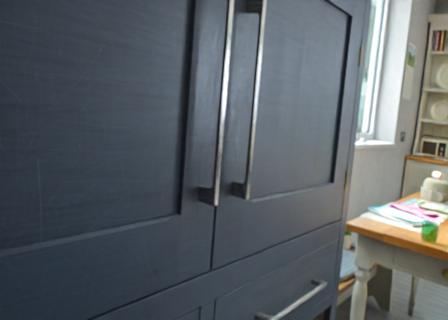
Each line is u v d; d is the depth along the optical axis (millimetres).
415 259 1716
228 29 611
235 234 761
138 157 563
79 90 479
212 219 699
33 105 438
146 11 541
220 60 661
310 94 946
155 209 602
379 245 1810
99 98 502
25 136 436
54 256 472
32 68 432
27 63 427
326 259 1135
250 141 700
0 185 422
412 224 1892
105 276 534
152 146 581
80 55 474
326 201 1081
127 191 555
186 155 626
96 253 518
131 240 561
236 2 674
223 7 649
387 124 3631
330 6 968
